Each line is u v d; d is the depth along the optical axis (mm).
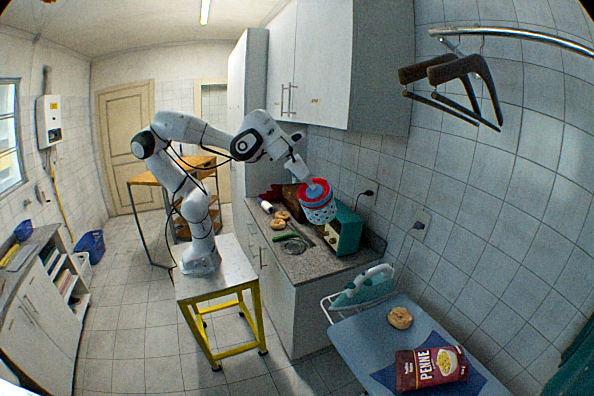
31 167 901
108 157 2505
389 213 946
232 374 1110
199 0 1239
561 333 184
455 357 398
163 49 2213
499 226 469
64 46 883
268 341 1390
